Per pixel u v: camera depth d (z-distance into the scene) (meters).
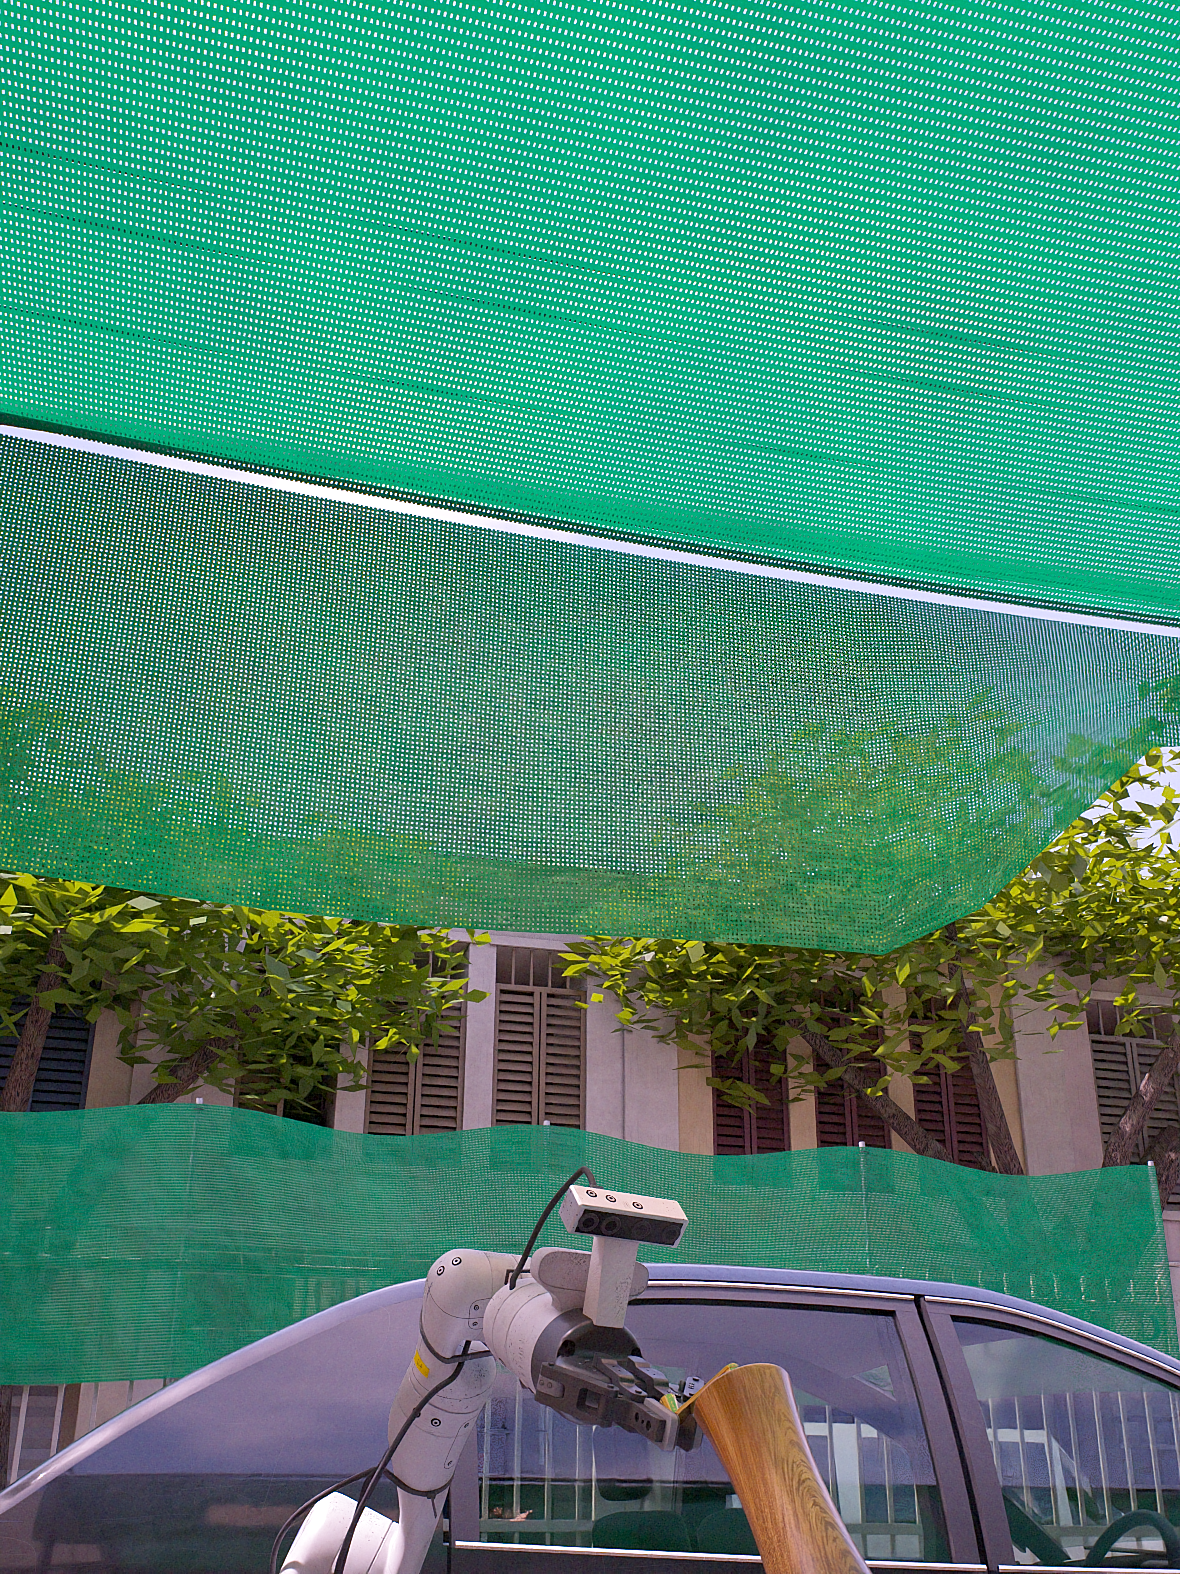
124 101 1.389
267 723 1.719
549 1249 1.200
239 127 1.407
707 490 1.815
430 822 1.737
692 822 1.797
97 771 1.640
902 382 1.661
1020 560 1.930
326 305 1.583
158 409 1.722
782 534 1.884
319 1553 1.421
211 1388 2.775
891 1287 3.276
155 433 1.780
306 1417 2.774
